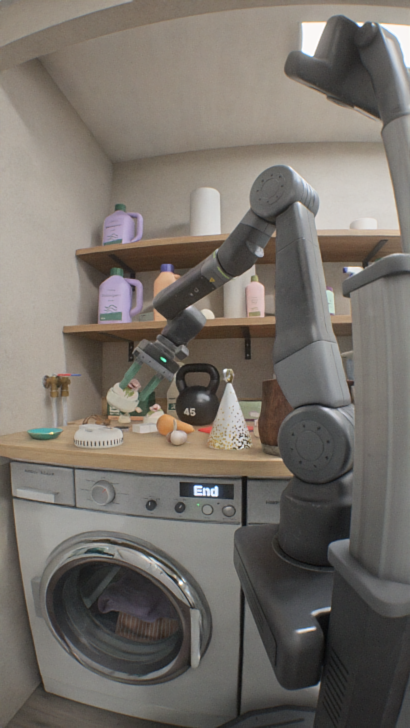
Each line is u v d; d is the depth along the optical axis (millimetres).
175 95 1185
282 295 502
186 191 1565
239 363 1473
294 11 776
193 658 643
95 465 728
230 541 742
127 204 1617
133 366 757
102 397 1560
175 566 752
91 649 764
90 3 613
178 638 722
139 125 1364
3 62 716
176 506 746
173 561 772
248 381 1462
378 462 251
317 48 311
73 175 1267
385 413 245
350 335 1376
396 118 254
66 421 1186
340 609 261
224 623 730
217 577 742
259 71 1052
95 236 1497
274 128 1389
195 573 751
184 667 692
